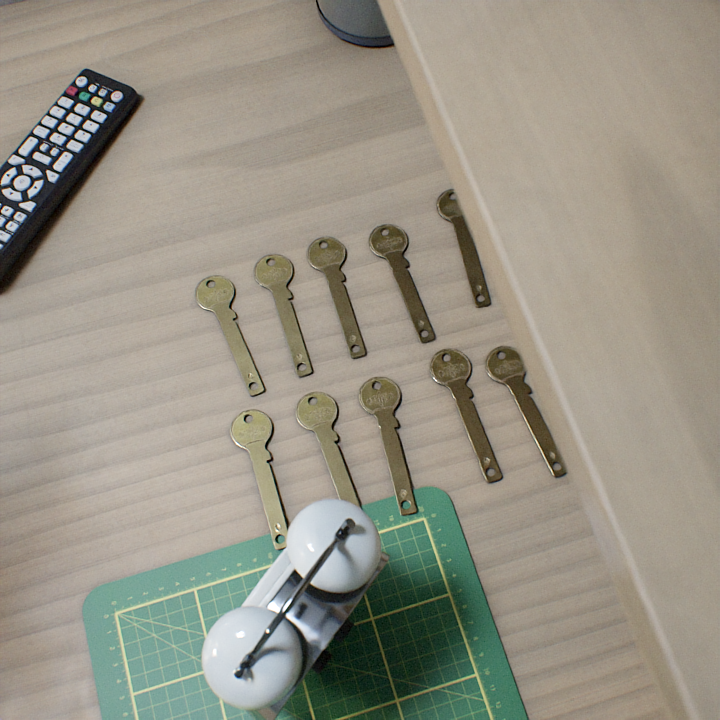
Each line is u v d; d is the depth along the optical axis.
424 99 0.340
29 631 0.656
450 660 0.640
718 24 0.335
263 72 0.835
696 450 0.276
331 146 0.803
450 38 0.335
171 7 0.865
